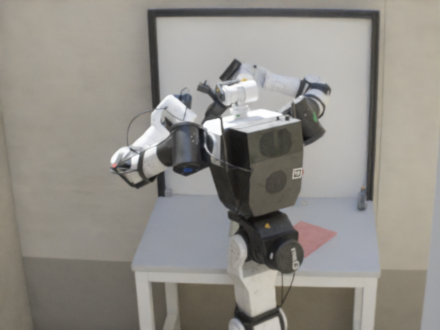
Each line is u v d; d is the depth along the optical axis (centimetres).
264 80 317.3
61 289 404.5
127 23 347.1
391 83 345.3
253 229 278.4
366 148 351.6
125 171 283.2
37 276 403.1
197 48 341.4
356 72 338.7
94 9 346.0
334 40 334.3
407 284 382.9
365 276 306.5
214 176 283.0
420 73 342.1
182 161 264.7
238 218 286.3
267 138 264.3
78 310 408.4
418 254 376.0
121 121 365.3
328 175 358.2
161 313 403.5
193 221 345.6
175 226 342.0
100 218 385.9
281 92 317.2
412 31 335.4
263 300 298.4
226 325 402.3
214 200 362.7
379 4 332.5
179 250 324.1
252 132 261.4
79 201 383.5
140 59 352.9
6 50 357.4
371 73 335.1
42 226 391.2
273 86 315.1
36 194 384.6
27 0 347.2
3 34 354.5
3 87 364.6
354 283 309.3
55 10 347.9
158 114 294.9
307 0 335.2
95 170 376.2
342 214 347.7
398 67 342.2
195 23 337.2
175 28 338.9
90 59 355.2
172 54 343.5
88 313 408.5
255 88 279.3
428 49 337.6
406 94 346.5
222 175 276.8
